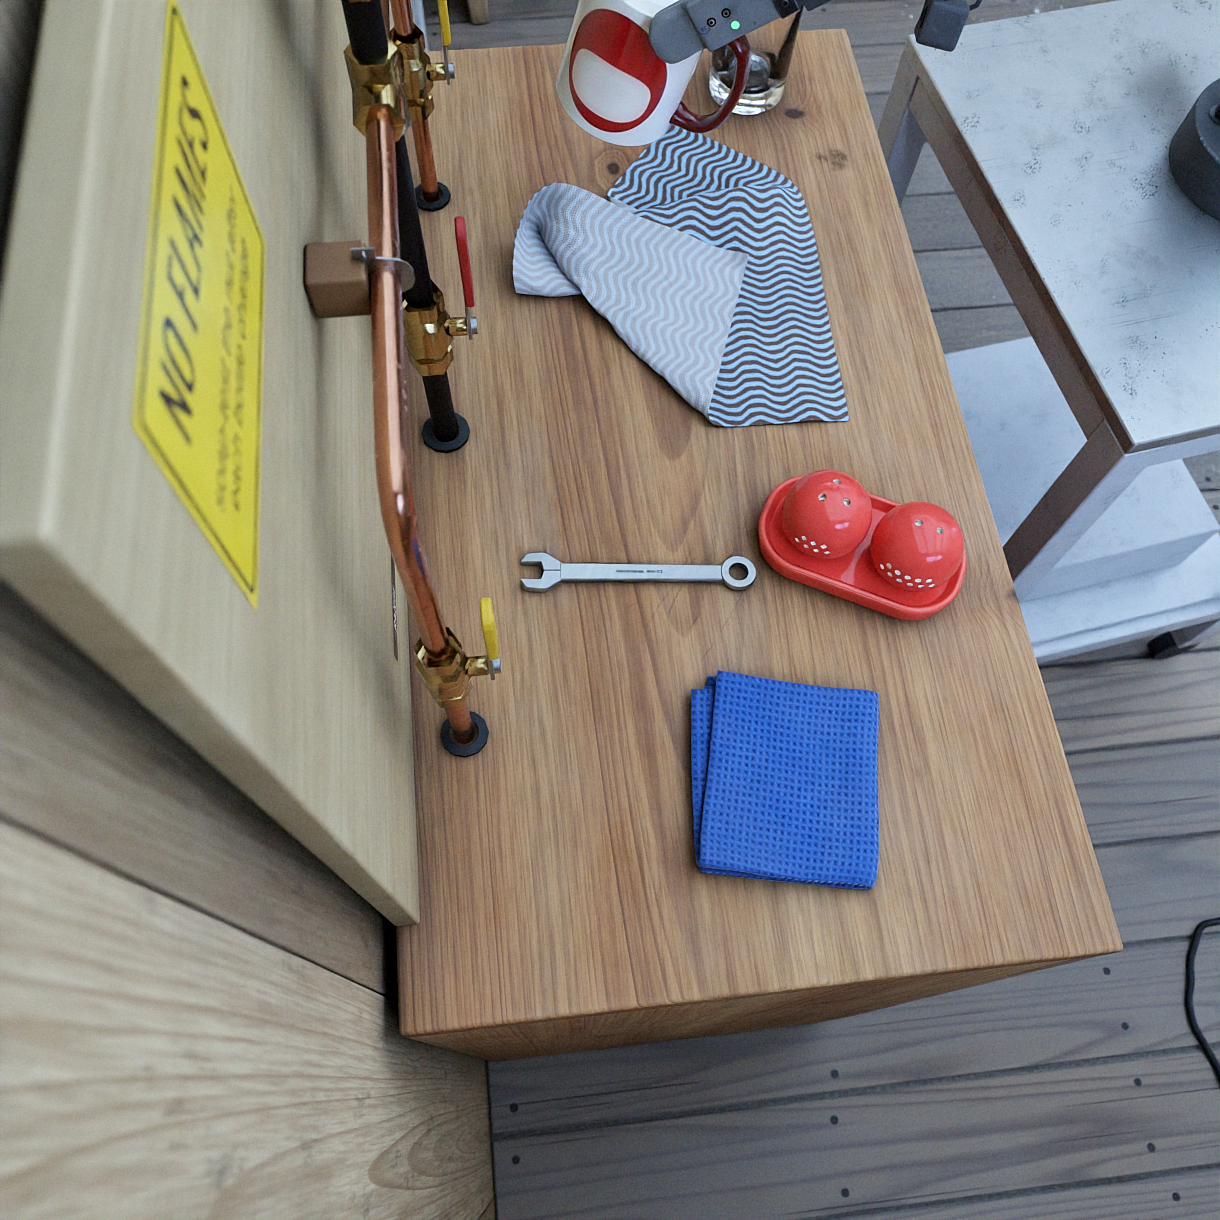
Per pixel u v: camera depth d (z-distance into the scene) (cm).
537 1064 134.8
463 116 92.8
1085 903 65.9
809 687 70.0
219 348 31.0
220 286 31.7
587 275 83.6
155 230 26.1
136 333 24.2
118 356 23.0
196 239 29.6
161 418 25.3
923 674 72.0
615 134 67.4
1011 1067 136.1
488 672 58.3
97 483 21.2
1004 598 74.6
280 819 38.1
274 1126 38.3
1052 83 100.5
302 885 46.0
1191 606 140.8
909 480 78.4
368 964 59.8
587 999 62.9
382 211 47.6
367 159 49.3
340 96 62.7
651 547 75.5
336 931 52.1
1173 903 145.3
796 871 64.9
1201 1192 130.7
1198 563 142.2
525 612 73.2
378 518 62.2
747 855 65.1
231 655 29.4
